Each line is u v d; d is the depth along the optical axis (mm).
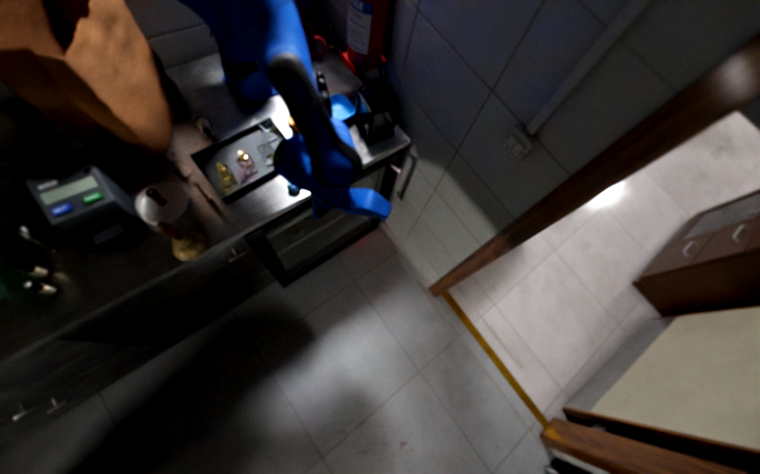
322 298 1739
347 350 1670
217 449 1422
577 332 1958
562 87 627
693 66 475
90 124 771
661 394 1407
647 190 2497
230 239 887
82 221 744
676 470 1071
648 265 2242
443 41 820
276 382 1556
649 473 1122
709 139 2859
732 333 1491
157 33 939
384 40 999
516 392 1759
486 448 1632
